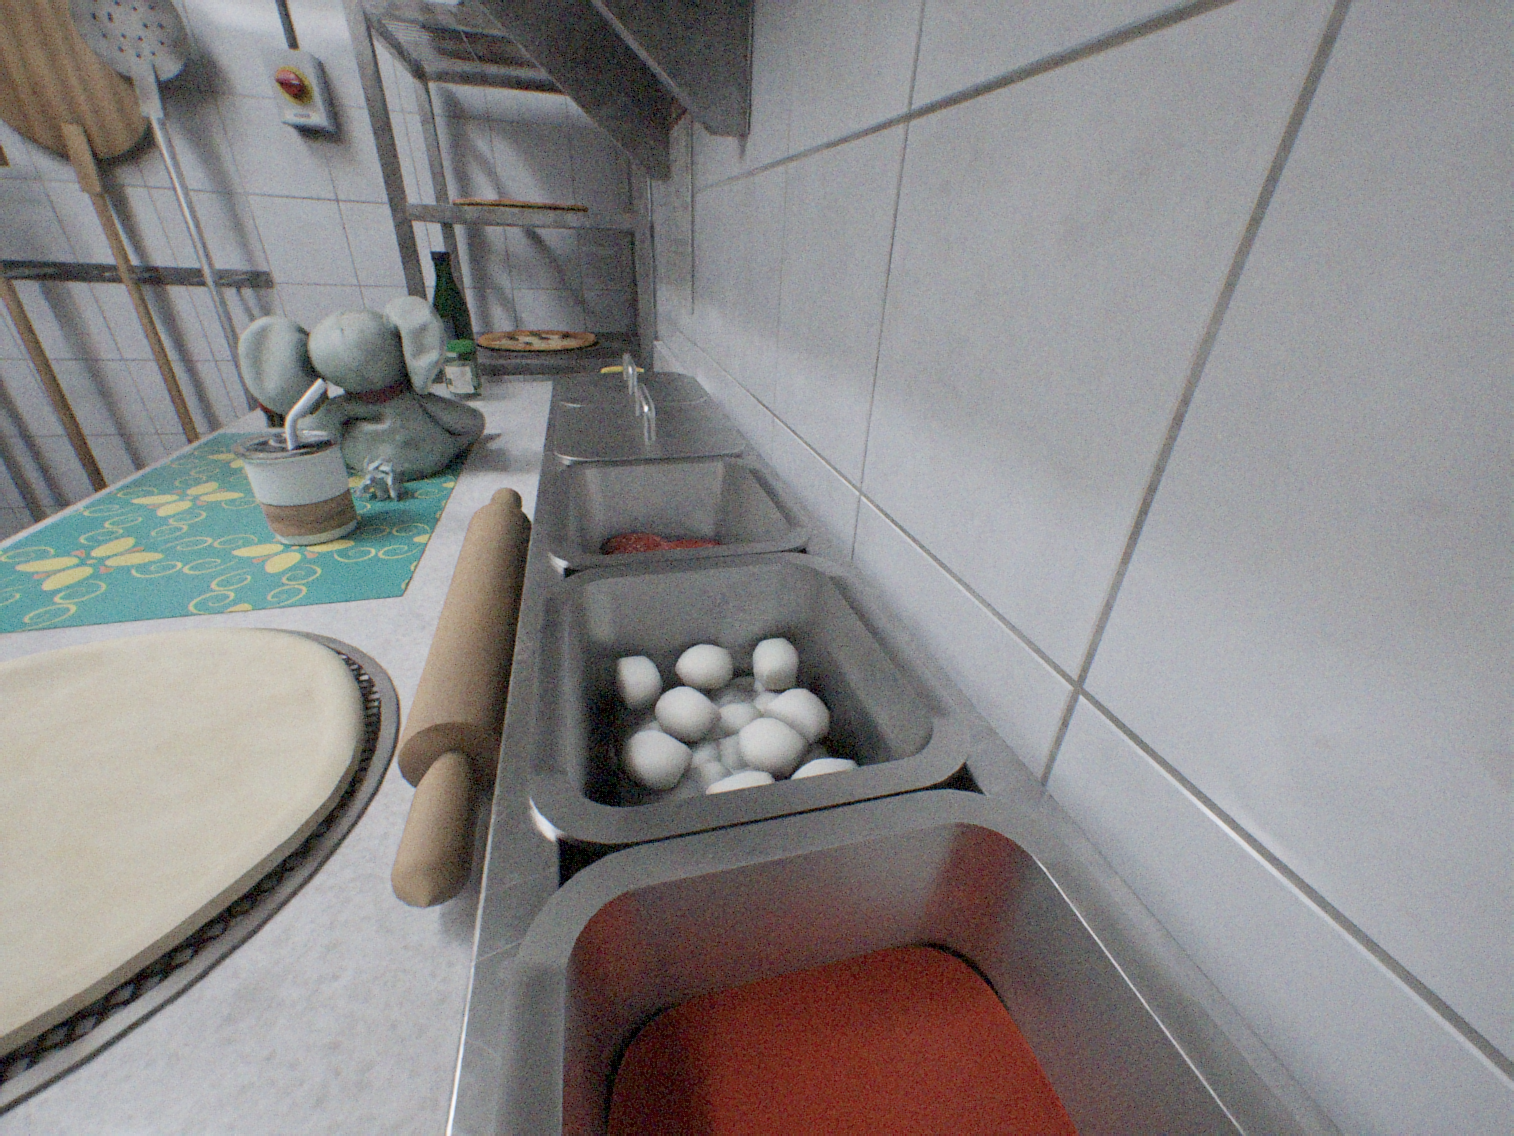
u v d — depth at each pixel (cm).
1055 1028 17.4
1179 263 17.4
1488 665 12.2
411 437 71.6
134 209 151.7
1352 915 14.8
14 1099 21.2
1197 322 17.1
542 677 24.7
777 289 52.6
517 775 20.7
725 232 68.9
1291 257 14.8
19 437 167.3
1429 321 12.6
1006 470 25.5
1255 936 17.1
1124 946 15.9
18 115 137.1
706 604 34.0
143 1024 23.6
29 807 31.0
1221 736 17.4
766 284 55.6
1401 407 13.1
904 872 19.5
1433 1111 13.7
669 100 96.7
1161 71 17.6
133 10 130.7
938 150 28.1
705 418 60.0
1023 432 24.2
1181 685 18.5
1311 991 15.9
